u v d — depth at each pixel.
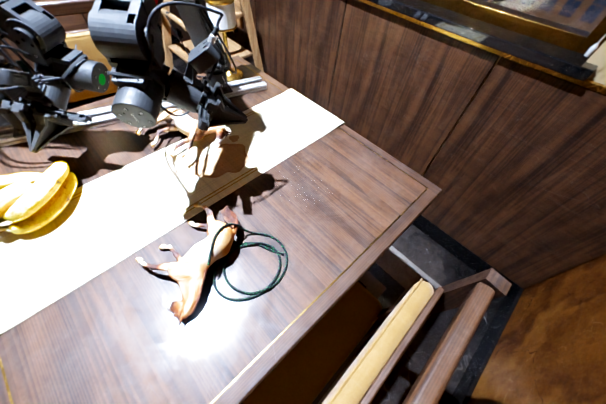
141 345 0.441
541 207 1.003
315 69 1.464
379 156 0.761
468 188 1.173
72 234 0.551
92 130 0.744
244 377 0.425
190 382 0.416
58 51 0.545
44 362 0.421
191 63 0.433
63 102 0.568
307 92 1.605
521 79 0.855
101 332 0.449
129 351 0.435
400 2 0.966
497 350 1.049
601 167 0.830
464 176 1.158
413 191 0.689
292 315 0.486
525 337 0.962
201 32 0.650
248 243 0.561
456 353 0.354
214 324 0.468
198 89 0.474
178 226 0.580
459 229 1.318
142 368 0.423
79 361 0.424
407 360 1.114
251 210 0.619
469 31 0.862
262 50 1.707
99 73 0.574
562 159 0.886
